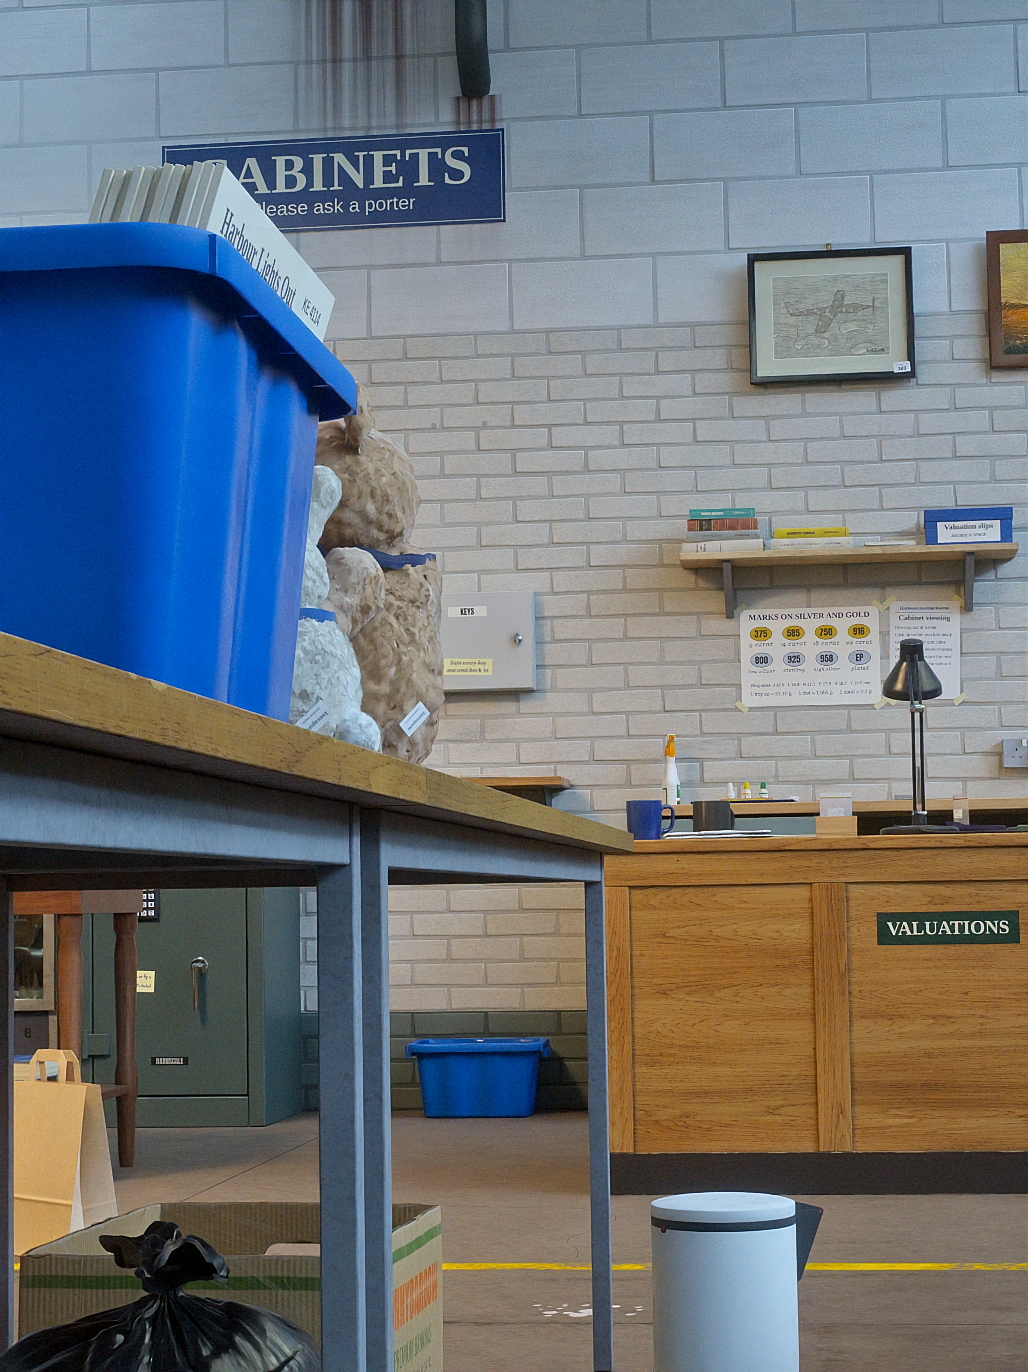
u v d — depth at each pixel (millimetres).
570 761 7994
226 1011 7502
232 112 8291
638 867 5636
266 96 8281
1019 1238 4778
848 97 8054
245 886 3546
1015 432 7912
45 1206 4718
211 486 1436
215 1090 7488
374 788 1534
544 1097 7918
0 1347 3533
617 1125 5597
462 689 7975
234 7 8319
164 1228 2736
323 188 8230
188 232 1339
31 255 1334
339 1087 1660
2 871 1709
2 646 847
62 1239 3104
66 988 5925
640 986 5621
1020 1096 5505
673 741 7825
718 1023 5594
